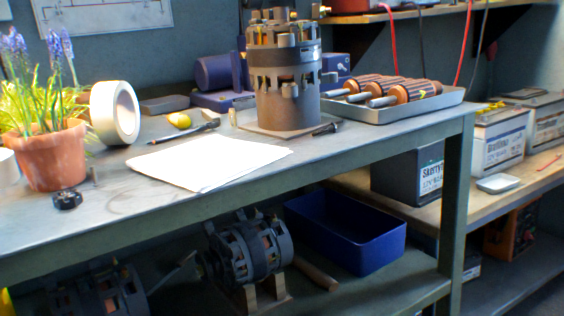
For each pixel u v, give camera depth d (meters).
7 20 0.858
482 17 1.667
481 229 1.807
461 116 0.797
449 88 0.857
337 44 1.335
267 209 1.329
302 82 0.703
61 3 0.917
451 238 0.899
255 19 0.728
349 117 0.791
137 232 0.507
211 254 0.848
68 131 0.549
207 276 0.834
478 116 1.314
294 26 0.672
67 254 0.469
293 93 0.669
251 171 0.577
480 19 1.676
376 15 1.081
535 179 1.254
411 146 0.741
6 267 0.439
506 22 1.595
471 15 1.674
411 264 0.991
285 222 1.161
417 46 1.553
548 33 1.595
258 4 1.039
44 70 0.936
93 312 0.699
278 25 0.694
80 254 0.477
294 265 1.004
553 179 1.308
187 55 1.101
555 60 1.599
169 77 1.090
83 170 0.593
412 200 1.146
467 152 0.838
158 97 1.070
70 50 0.858
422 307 0.891
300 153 0.631
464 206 0.881
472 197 1.178
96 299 0.709
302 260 0.998
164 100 1.050
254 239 0.856
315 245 1.067
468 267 1.472
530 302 1.557
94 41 0.975
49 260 0.461
